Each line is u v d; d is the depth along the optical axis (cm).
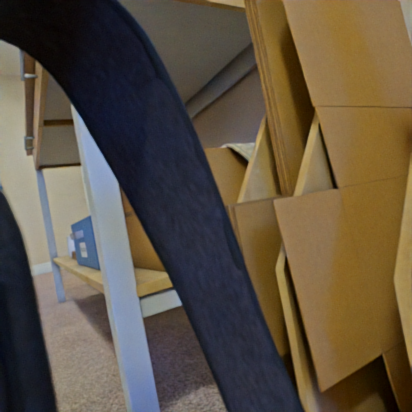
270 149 50.6
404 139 45.4
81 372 80.0
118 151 25.9
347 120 40.1
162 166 25.3
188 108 136.1
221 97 123.6
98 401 64.3
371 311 35.3
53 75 24.7
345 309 33.6
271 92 43.8
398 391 34.8
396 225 40.5
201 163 24.5
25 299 11.6
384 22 49.5
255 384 24.0
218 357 25.4
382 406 38.6
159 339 93.3
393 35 50.0
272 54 44.1
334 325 32.4
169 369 73.1
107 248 45.2
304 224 33.3
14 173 381.3
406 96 48.1
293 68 45.8
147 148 25.2
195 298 26.3
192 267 26.1
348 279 34.6
